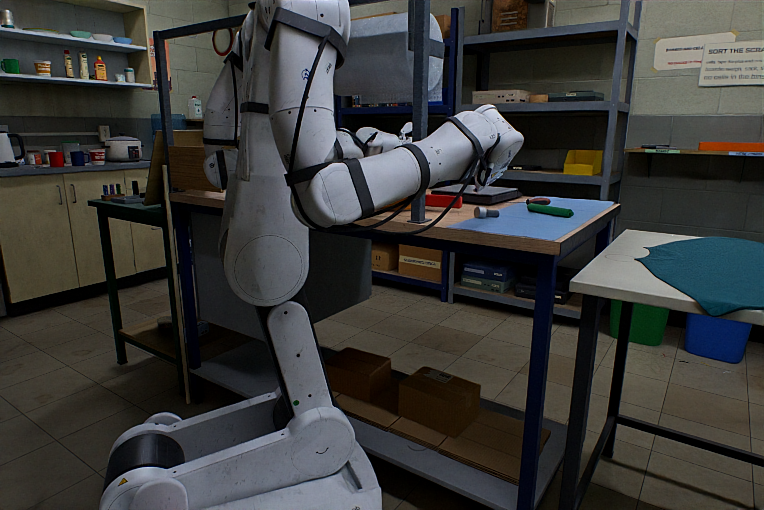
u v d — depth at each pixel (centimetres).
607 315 305.0
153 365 237.5
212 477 97.5
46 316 298.8
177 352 205.2
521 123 315.1
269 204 89.6
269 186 88.9
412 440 154.2
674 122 267.5
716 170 261.0
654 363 241.6
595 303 104.1
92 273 327.6
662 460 169.8
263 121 90.4
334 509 97.0
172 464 100.1
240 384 188.4
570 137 299.9
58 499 150.3
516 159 321.7
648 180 280.4
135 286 357.5
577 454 113.1
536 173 276.2
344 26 70.1
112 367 235.1
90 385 218.3
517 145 89.6
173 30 164.1
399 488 156.5
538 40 288.9
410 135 363.2
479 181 91.0
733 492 154.3
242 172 93.4
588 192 300.5
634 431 186.5
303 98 63.7
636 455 172.5
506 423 160.9
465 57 327.6
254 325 177.2
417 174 77.7
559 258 112.6
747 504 149.2
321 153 68.4
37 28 305.0
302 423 102.8
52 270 307.1
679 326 286.1
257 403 115.6
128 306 316.8
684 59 259.2
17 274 291.5
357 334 275.2
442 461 144.9
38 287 301.8
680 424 190.9
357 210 70.7
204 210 175.4
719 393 213.6
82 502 149.2
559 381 224.1
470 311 311.1
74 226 314.1
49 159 304.2
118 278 349.2
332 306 200.0
